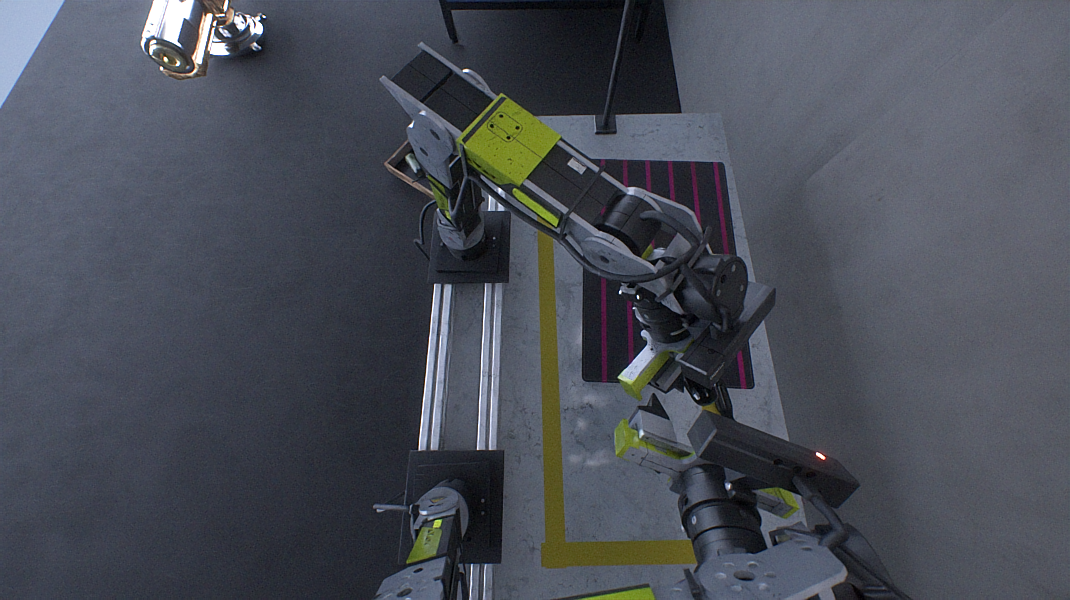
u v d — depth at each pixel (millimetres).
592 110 1881
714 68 1497
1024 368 489
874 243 706
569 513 652
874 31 773
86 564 1270
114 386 1463
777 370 1009
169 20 1576
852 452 765
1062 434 455
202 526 1300
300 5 2166
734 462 257
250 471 1355
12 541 1296
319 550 1271
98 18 2150
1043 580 476
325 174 1777
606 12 2111
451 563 387
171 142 1852
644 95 1908
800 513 647
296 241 1661
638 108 1881
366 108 1907
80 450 1388
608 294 781
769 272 1039
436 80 320
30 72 2018
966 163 552
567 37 2052
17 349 1518
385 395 1436
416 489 613
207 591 1238
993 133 519
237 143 1845
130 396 1450
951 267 574
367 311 1549
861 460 743
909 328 641
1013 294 499
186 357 1497
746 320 316
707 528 269
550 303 779
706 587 196
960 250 561
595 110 1881
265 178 1775
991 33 521
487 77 1965
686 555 629
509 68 1983
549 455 683
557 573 623
